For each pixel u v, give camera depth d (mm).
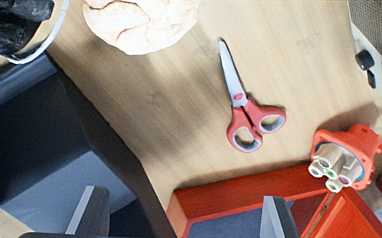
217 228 924
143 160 736
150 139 712
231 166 825
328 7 667
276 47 682
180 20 525
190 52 632
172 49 619
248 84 710
